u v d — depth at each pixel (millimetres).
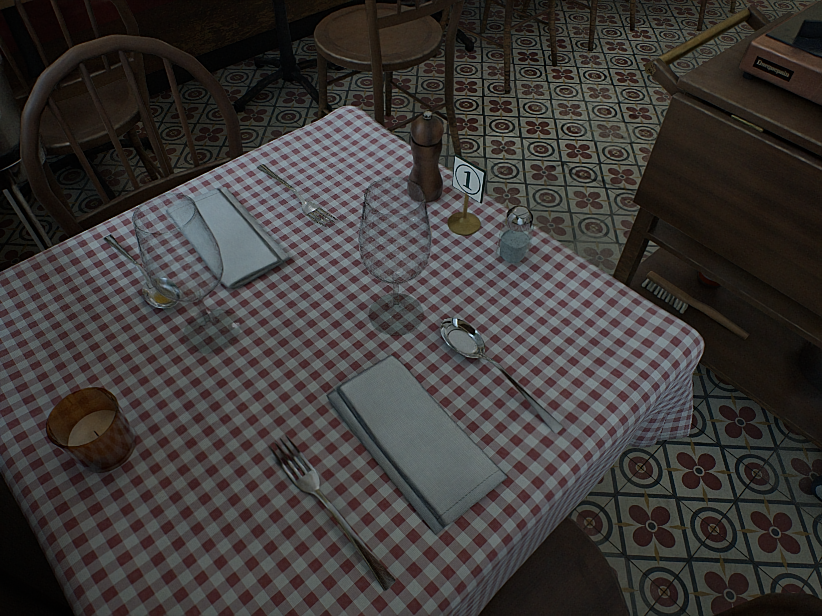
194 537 578
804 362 1385
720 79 1089
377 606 537
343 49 1785
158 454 633
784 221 1055
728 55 1148
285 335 737
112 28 2161
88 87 964
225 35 2476
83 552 561
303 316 756
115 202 1094
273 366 707
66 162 2023
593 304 772
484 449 641
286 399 679
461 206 890
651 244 1923
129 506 596
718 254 1311
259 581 553
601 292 782
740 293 1247
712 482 1406
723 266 1288
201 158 2184
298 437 648
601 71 2622
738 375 1393
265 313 758
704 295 1552
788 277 1104
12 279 783
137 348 721
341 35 1842
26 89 1308
